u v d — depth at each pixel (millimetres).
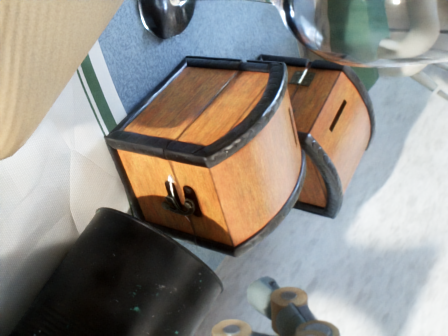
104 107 433
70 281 362
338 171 490
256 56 567
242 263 606
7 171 381
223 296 579
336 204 507
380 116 713
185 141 395
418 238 546
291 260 585
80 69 414
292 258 587
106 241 370
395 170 631
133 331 337
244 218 399
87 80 419
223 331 210
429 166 615
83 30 294
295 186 433
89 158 429
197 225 418
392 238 558
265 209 408
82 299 348
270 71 428
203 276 361
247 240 405
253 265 598
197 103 430
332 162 478
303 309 232
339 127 491
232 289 582
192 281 357
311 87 508
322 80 508
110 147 428
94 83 424
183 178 398
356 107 507
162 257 356
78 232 430
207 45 512
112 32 432
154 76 469
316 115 483
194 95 440
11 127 273
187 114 422
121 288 347
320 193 513
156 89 461
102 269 357
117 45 437
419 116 686
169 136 407
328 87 498
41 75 278
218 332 211
